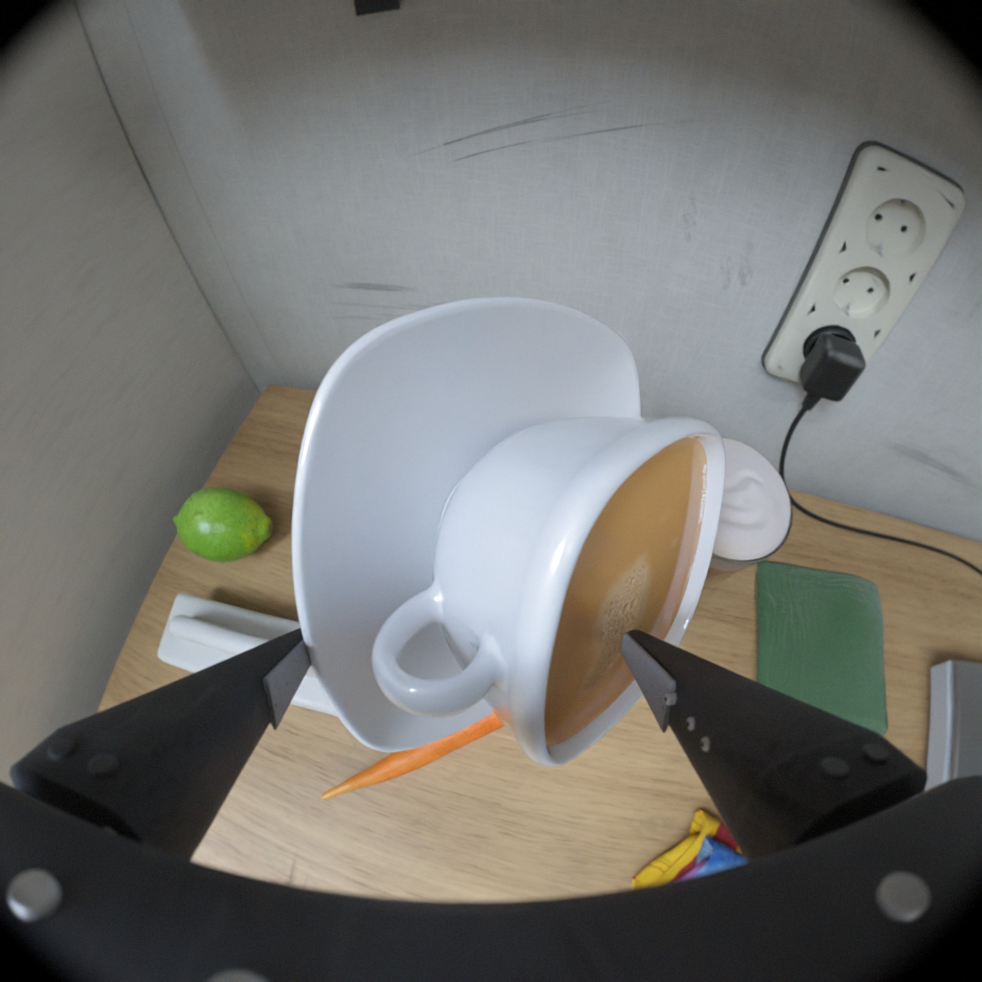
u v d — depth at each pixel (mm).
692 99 160
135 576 363
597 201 227
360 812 250
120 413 317
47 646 262
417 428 117
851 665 267
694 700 75
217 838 234
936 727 220
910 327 207
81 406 275
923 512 335
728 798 56
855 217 166
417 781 261
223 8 147
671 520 120
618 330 304
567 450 94
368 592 119
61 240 214
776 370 272
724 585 319
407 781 261
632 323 295
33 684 245
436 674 148
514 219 253
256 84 195
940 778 192
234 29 161
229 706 68
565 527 77
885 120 123
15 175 156
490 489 100
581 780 257
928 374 225
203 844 230
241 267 338
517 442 110
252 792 254
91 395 283
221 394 440
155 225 292
